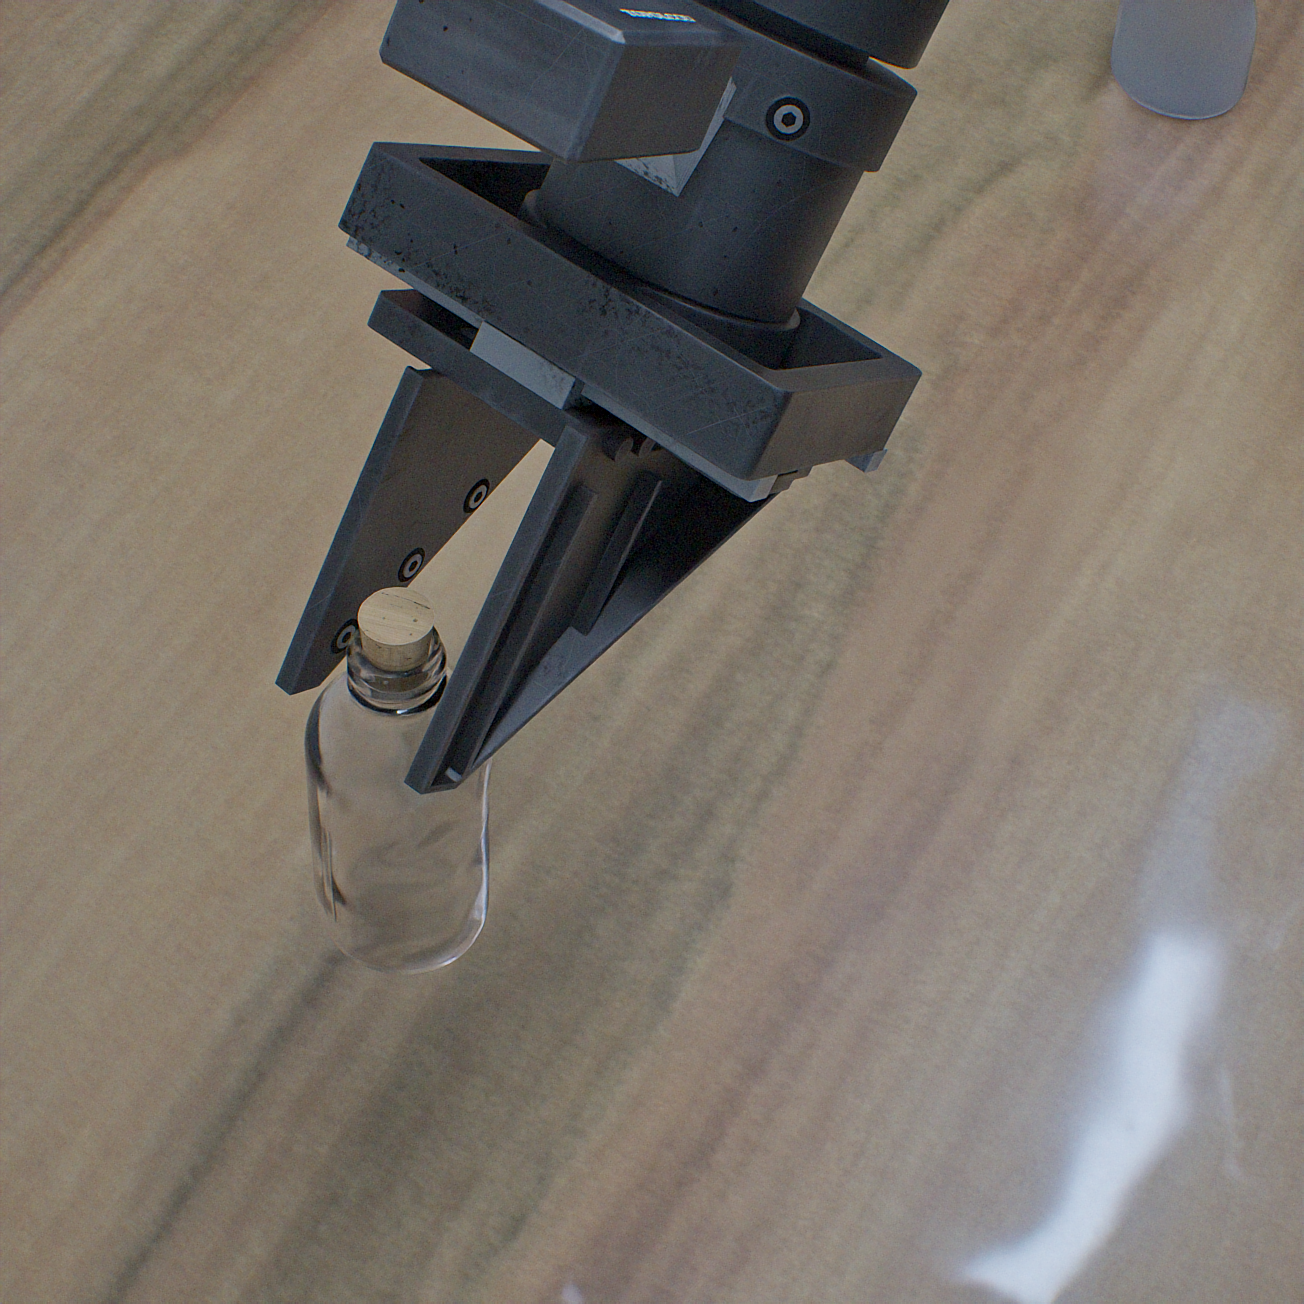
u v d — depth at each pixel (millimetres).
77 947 638
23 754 676
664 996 627
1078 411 744
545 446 739
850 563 709
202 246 799
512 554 384
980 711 677
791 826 656
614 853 653
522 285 375
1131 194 804
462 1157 600
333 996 628
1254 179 809
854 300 774
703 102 332
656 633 696
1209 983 623
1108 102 834
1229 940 631
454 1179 596
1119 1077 608
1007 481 727
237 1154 601
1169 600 699
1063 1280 575
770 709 679
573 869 650
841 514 721
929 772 666
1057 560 709
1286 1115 599
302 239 799
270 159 825
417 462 404
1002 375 753
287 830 659
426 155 395
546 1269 581
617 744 674
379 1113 608
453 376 389
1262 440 736
